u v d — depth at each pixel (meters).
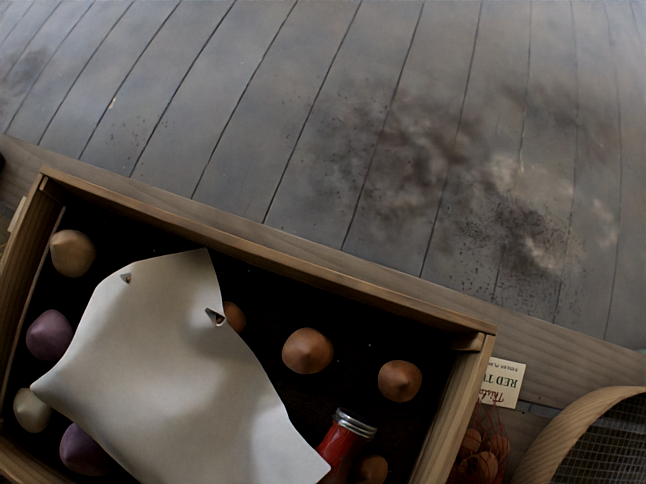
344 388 0.368
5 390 0.348
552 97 0.772
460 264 0.672
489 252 0.678
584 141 0.747
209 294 0.367
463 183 0.709
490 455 0.351
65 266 0.345
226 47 0.778
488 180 0.712
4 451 0.299
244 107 0.739
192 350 0.354
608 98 0.785
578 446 0.407
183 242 0.420
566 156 0.734
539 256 0.677
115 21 0.806
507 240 0.684
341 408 0.330
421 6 0.825
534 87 0.776
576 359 0.437
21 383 0.353
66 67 0.771
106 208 0.405
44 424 0.322
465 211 0.696
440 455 0.304
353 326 0.383
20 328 0.367
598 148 0.744
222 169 0.706
